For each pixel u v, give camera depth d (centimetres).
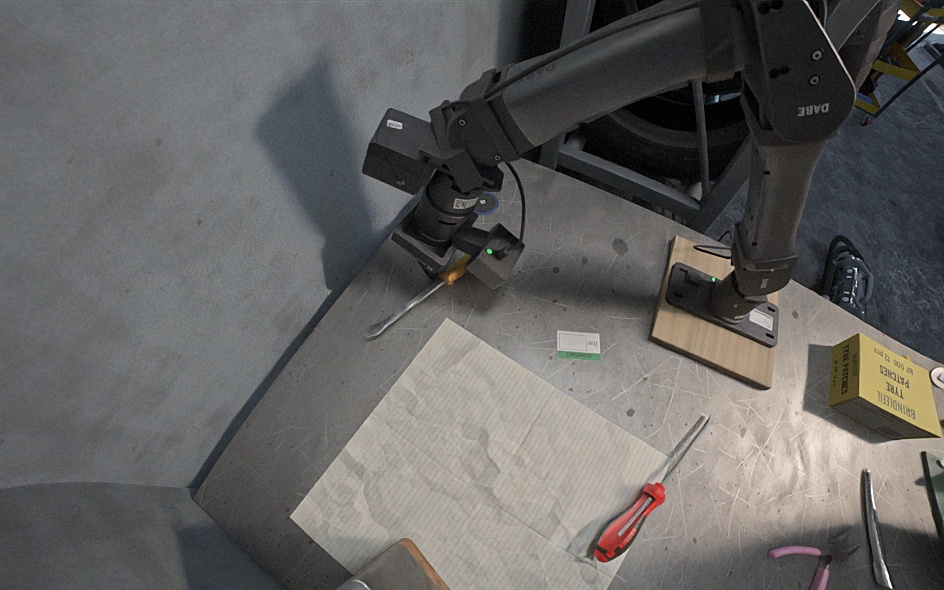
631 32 20.6
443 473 40.6
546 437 42.7
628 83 22.6
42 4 13.4
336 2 30.8
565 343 48.7
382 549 36.2
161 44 19.1
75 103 16.0
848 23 32.8
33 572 16.7
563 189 62.7
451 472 40.7
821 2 16.8
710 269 52.9
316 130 37.5
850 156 212.3
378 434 42.7
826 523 35.0
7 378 17.7
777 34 15.6
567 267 54.7
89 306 21.8
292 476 39.8
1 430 18.3
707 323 48.4
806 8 13.9
